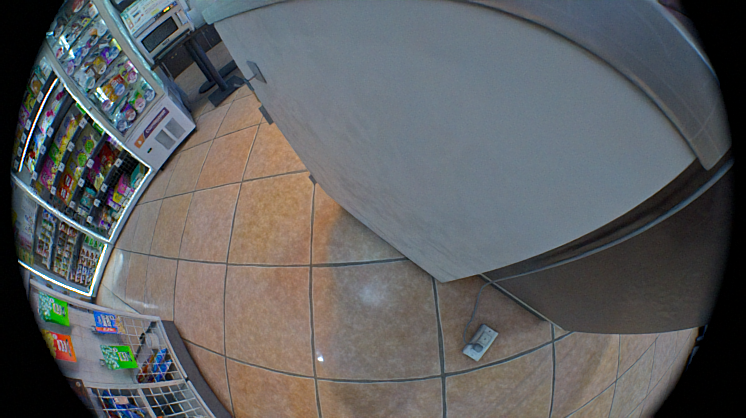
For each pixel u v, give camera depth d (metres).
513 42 0.055
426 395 0.473
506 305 0.579
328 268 0.743
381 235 0.643
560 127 0.065
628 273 0.131
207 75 1.749
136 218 1.068
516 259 0.173
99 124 0.593
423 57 0.090
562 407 0.280
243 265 0.787
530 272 0.319
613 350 0.314
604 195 0.063
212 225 0.907
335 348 0.597
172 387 0.331
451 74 0.088
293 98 0.254
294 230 0.835
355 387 0.517
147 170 1.204
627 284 0.137
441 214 0.222
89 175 0.691
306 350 0.599
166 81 1.362
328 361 0.574
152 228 0.978
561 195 0.087
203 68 1.657
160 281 0.779
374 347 0.587
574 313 0.305
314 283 0.721
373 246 0.761
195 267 0.804
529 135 0.081
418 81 0.106
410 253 0.545
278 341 0.621
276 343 0.617
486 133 0.101
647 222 0.088
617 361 0.269
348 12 0.092
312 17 0.110
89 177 0.693
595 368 0.315
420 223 0.294
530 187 0.103
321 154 0.379
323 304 0.680
